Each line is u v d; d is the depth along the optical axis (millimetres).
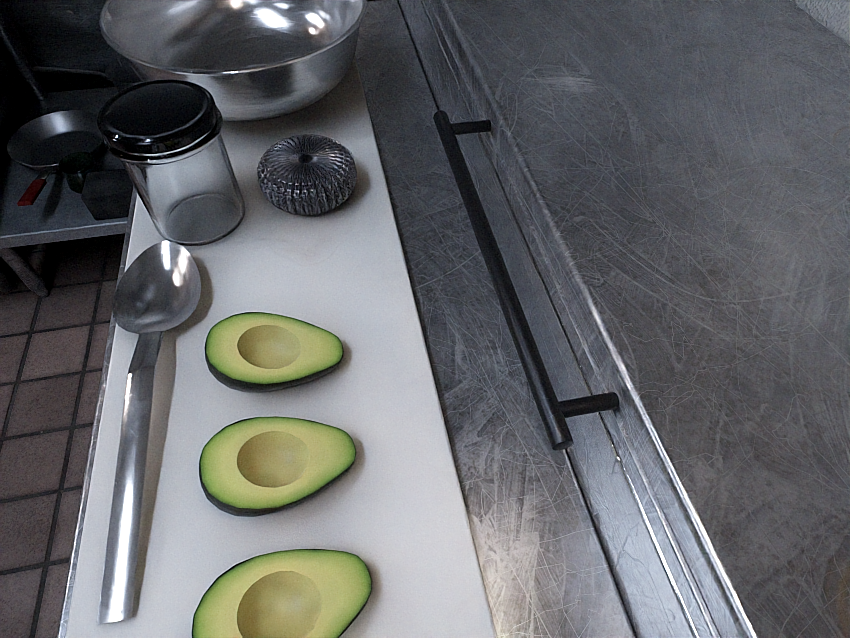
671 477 264
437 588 318
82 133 1611
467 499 362
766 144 420
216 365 358
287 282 454
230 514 341
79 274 1620
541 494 365
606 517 335
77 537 343
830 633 223
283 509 322
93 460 373
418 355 414
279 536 334
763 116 442
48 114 1585
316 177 476
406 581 320
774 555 241
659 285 333
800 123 438
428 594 316
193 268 445
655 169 399
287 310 437
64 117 1601
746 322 317
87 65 1759
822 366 300
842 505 255
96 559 324
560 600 327
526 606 325
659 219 368
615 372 302
